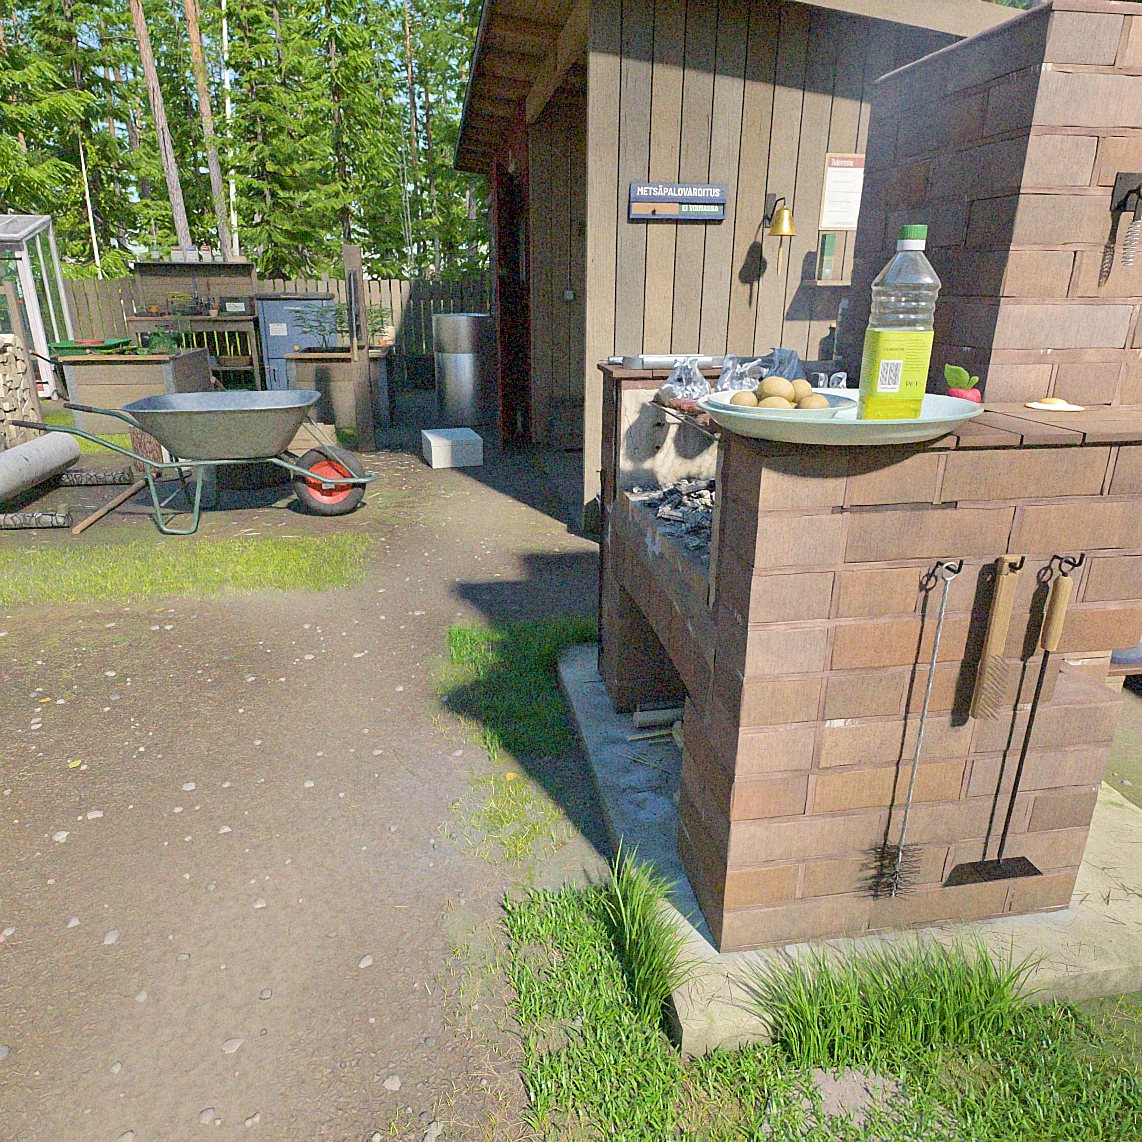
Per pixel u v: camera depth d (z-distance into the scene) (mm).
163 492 4782
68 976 1459
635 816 1801
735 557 1256
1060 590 1241
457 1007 1399
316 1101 1238
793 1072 1266
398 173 33627
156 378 6487
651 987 1366
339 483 4191
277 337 8571
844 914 1446
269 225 16042
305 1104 1233
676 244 3636
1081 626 1314
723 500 1315
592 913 1607
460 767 2087
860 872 1420
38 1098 1241
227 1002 1407
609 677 2289
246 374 9405
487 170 8929
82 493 4752
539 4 3815
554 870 1725
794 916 1428
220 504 4530
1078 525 1249
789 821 1355
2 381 5120
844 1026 1294
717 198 3583
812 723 1295
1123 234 1411
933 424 1061
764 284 3757
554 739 2184
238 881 1691
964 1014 1329
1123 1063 1303
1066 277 1421
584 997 1394
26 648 2755
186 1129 1197
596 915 1574
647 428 2048
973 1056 1313
